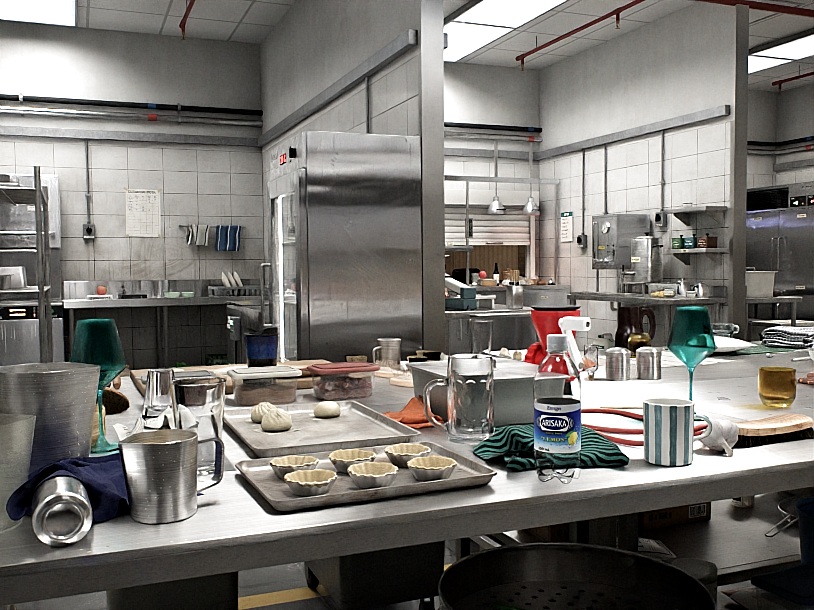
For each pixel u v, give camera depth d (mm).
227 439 1548
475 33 7087
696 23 6473
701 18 6420
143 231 7251
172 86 7285
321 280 3950
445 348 4215
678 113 6695
